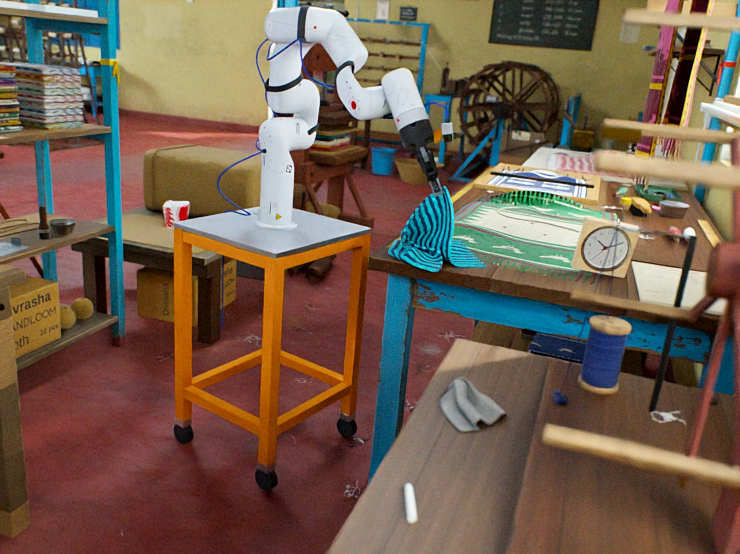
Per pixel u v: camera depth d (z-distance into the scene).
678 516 0.781
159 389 2.509
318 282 3.801
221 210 3.147
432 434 0.957
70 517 1.815
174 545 1.748
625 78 8.083
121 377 2.572
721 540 0.713
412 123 1.555
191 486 1.983
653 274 1.578
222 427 2.298
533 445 0.902
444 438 0.949
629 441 0.932
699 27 0.605
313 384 2.645
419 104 1.556
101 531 1.774
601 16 7.988
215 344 2.918
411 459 0.893
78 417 2.284
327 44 1.689
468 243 1.735
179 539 1.770
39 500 1.870
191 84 9.986
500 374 1.160
